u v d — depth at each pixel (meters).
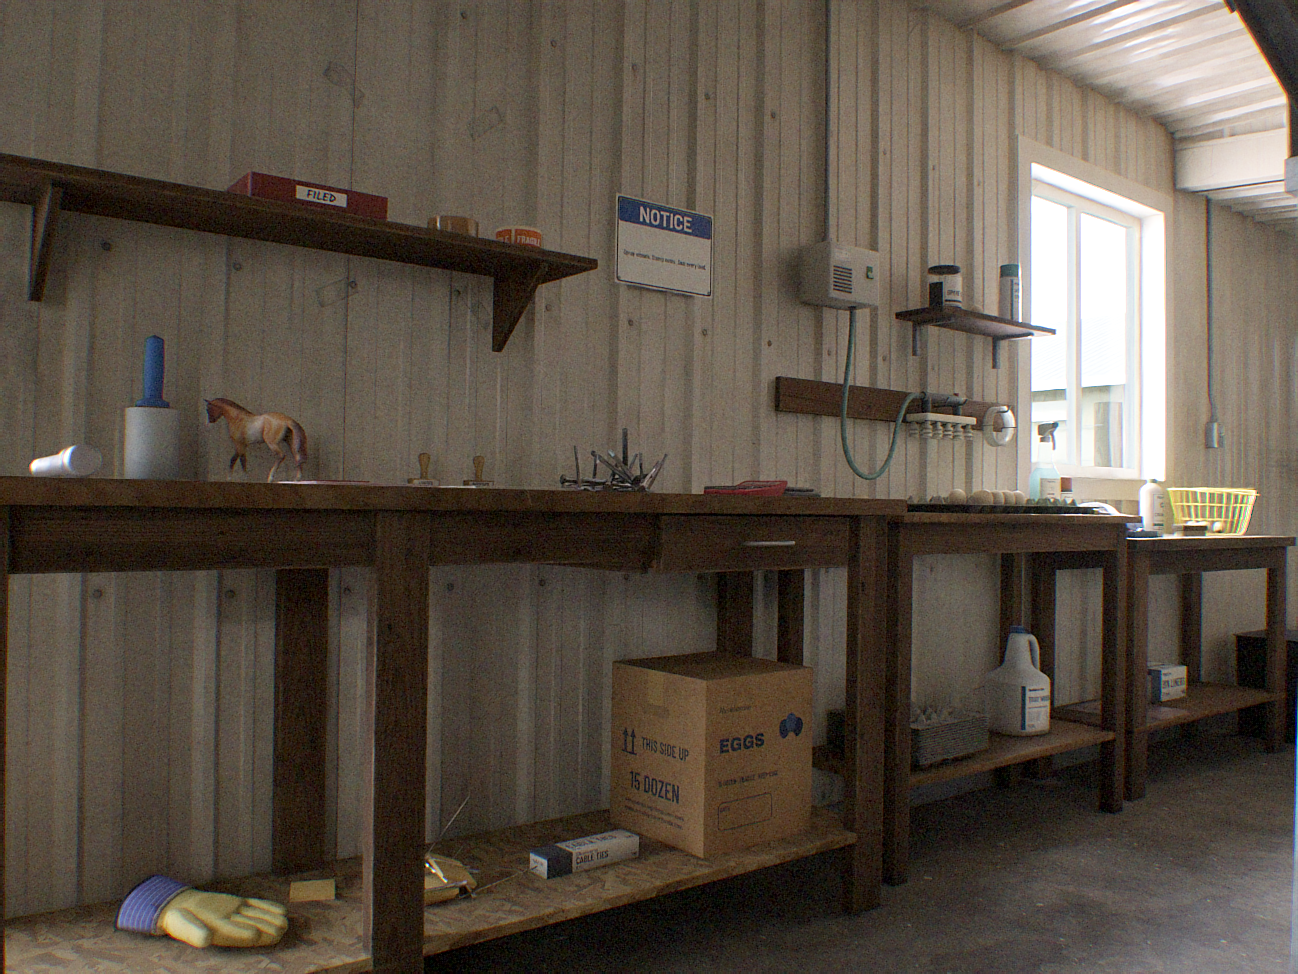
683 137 2.661
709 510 2.017
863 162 3.076
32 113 1.776
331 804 2.072
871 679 2.329
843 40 3.025
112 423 1.854
